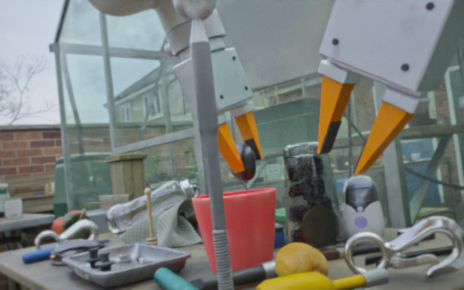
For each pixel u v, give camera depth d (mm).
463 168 6671
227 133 564
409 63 318
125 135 4537
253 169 580
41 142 4024
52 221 1492
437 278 424
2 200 1789
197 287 441
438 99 6913
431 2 301
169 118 2685
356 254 561
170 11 548
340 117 396
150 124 4698
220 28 564
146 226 833
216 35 557
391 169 802
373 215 605
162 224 804
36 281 620
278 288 347
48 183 3963
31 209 3375
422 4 307
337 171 2964
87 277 567
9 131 3869
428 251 508
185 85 559
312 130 1173
